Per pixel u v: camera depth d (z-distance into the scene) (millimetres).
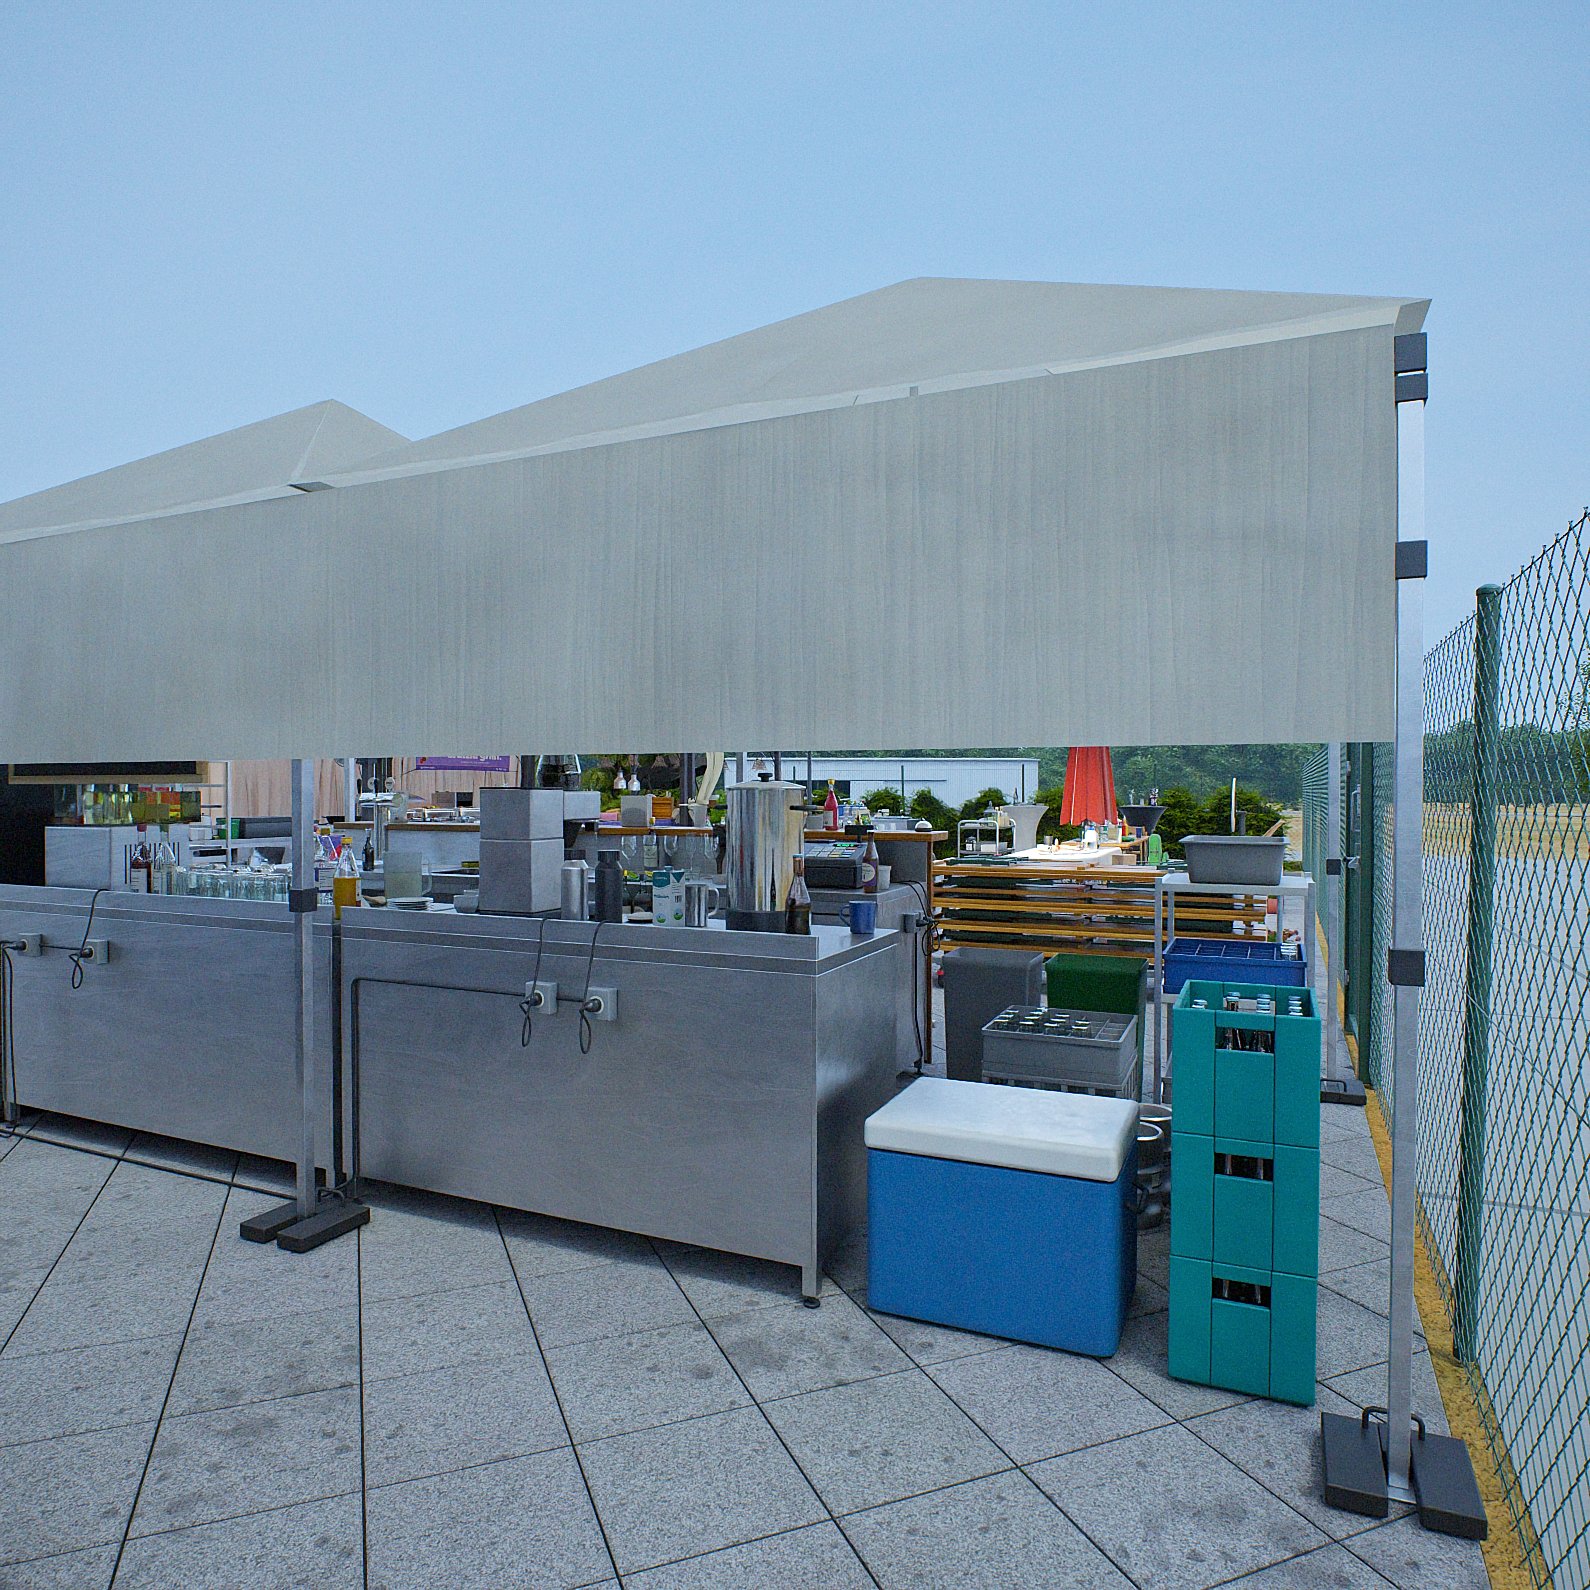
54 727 3616
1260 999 2567
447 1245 3131
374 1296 2810
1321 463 2035
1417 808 1992
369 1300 2788
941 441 2344
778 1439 2197
